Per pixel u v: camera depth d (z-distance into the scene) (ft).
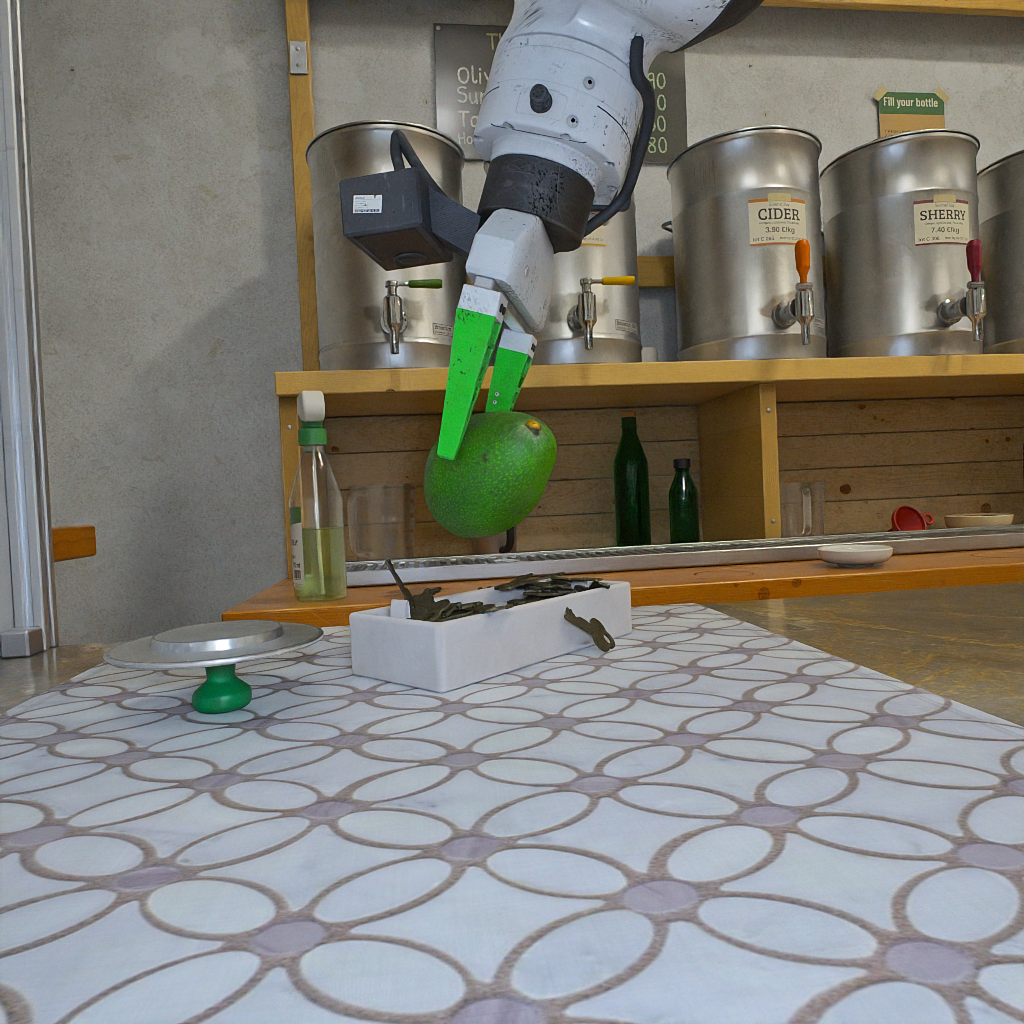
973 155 4.037
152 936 0.515
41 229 4.345
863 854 0.583
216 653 0.989
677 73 4.750
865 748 0.814
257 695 1.170
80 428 4.391
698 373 3.759
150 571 4.453
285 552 4.543
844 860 0.575
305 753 0.885
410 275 3.628
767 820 0.651
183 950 0.497
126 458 4.425
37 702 1.186
